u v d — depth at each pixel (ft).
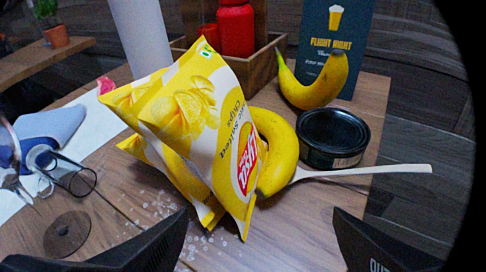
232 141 0.562
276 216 0.707
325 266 0.574
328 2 0.978
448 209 1.736
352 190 0.747
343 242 0.321
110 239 0.706
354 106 1.096
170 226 0.335
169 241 0.332
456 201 1.641
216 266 0.613
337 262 0.577
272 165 0.708
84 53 4.111
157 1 0.862
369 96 1.148
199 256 0.639
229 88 0.603
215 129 0.513
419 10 1.139
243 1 1.021
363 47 0.985
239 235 0.674
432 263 0.185
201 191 0.651
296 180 0.765
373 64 1.519
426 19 1.142
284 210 0.719
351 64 1.049
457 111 1.309
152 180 0.882
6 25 6.719
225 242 0.663
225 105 0.566
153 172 0.914
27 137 1.066
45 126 1.124
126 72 1.786
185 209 0.398
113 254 0.256
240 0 1.012
